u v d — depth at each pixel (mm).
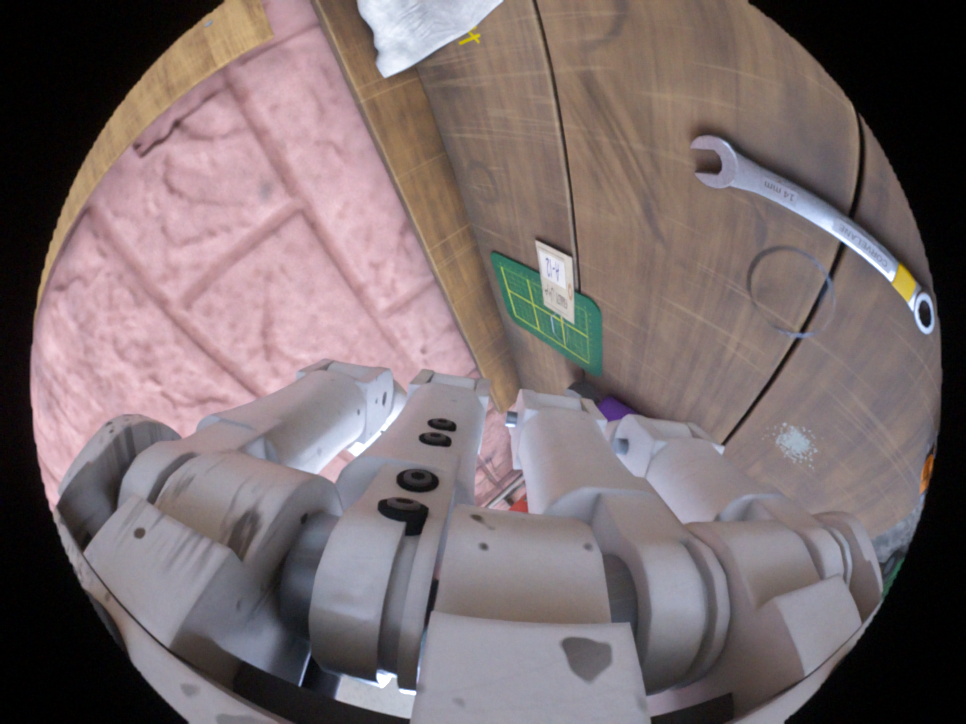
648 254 230
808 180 96
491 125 255
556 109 196
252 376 373
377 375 59
